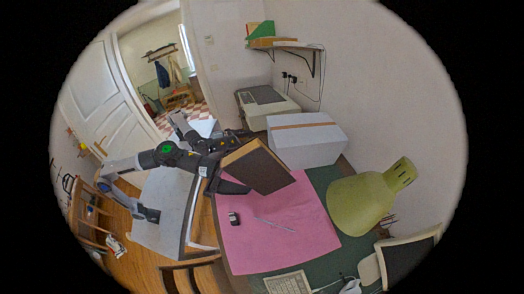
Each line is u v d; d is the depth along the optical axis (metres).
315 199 0.512
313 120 0.568
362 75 0.365
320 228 0.417
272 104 0.853
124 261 0.494
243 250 0.385
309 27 0.442
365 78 0.359
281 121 0.575
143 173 1.137
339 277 0.226
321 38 0.436
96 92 0.465
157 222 0.461
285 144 0.479
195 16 0.590
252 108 0.836
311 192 0.537
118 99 0.812
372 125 0.427
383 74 0.266
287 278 0.265
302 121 0.567
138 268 0.509
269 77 1.412
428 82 0.101
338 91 0.556
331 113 0.686
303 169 0.627
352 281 0.176
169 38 1.602
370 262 0.223
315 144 0.474
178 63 2.238
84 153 0.910
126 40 1.002
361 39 0.244
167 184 0.628
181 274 0.634
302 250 0.363
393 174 0.136
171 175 0.670
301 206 0.499
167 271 0.237
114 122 0.785
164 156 0.272
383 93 0.311
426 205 0.158
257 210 0.507
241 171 0.268
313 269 0.290
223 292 0.342
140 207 0.398
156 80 2.359
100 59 0.319
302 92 0.914
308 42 0.546
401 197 0.299
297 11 0.395
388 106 0.313
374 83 0.329
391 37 0.118
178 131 0.798
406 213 0.251
